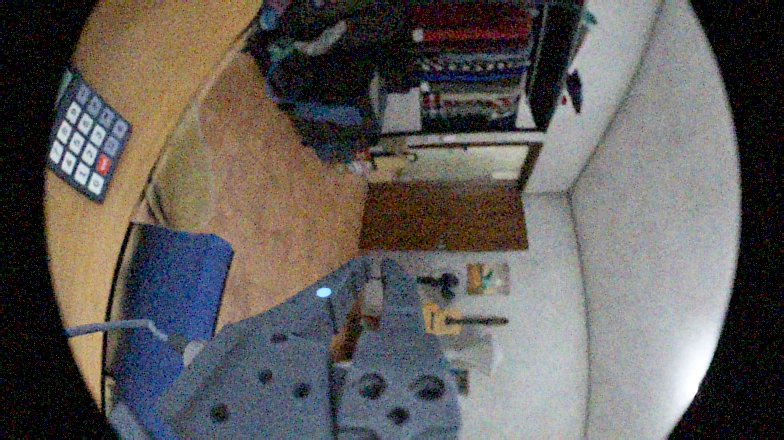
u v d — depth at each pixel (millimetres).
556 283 2533
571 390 1947
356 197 3055
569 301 2400
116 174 140
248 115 1278
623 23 1071
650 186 1351
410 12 1222
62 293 69
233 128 1170
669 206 1124
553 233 2801
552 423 1839
